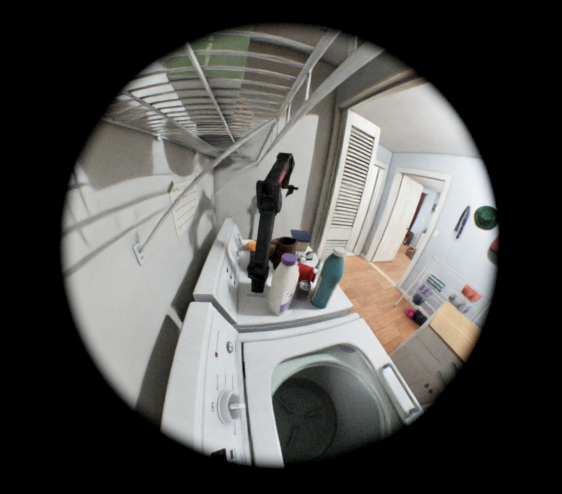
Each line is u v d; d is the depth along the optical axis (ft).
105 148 0.329
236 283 1.884
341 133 2.573
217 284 1.282
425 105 1.754
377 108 3.001
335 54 1.461
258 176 3.024
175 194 1.235
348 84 1.773
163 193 1.013
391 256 9.330
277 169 1.542
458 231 3.321
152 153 0.737
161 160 0.879
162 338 0.872
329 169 3.102
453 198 3.406
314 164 3.127
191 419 0.318
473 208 2.583
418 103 1.845
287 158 1.675
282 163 1.582
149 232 0.860
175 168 1.150
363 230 9.001
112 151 0.380
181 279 1.448
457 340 1.265
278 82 1.977
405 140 4.236
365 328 1.455
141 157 0.630
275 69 1.791
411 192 6.745
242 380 0.898
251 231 3.674
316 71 1.895
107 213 0.439
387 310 5.114
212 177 2.675
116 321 0.446
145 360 0.583
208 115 0.550
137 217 0.704
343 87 1.938
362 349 1.200
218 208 3.176
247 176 2.970
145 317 0.720
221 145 1.384
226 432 0.408
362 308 5.260
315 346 1.257
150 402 0.441
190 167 1.519
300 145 2.835
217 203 3.112
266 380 0.913
